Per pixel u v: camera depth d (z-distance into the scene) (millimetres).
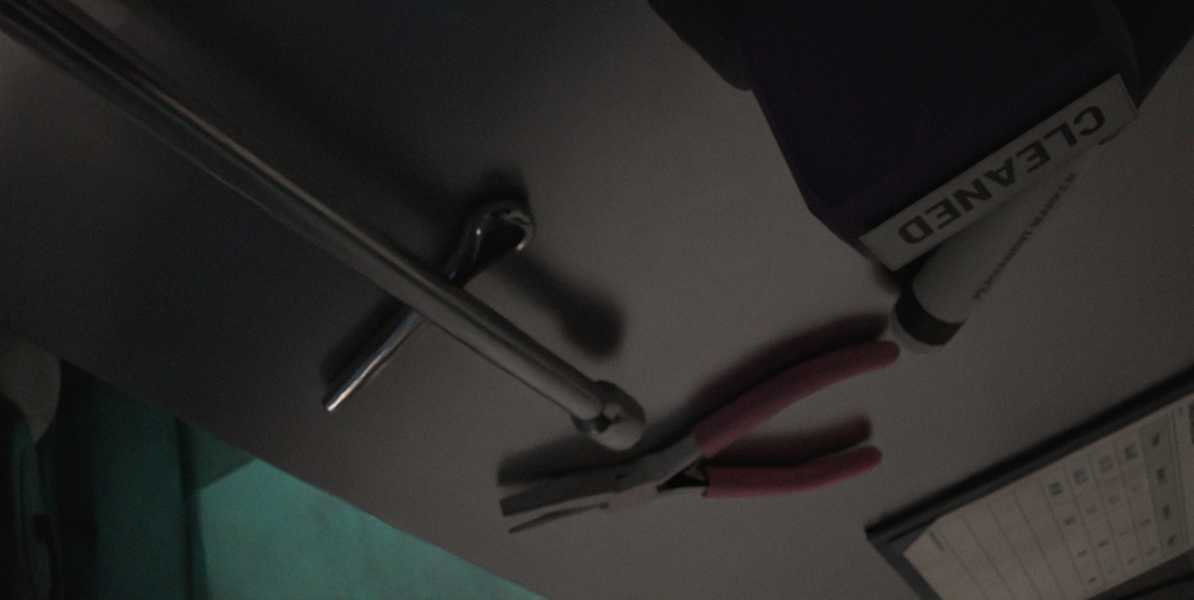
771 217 304
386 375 313
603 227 290
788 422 390
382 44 230
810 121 174
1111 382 437
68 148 228
